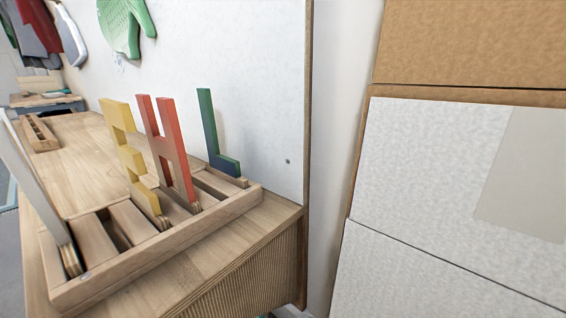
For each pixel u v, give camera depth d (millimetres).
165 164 324
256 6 288
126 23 511
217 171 392
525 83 157
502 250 178
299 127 307
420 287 225
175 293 226
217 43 363
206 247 282
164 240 255
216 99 417
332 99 294
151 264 251
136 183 294
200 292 236
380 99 215
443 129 187
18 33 1376
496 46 163
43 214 205
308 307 498
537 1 146
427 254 215
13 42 1686
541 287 167
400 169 216
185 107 508
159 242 251
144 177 467
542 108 149
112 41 604
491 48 165
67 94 1534
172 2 408
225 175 377
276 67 299
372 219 245
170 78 511
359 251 263
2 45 2974
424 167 202
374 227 245
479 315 197
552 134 148
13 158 172
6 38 2983
